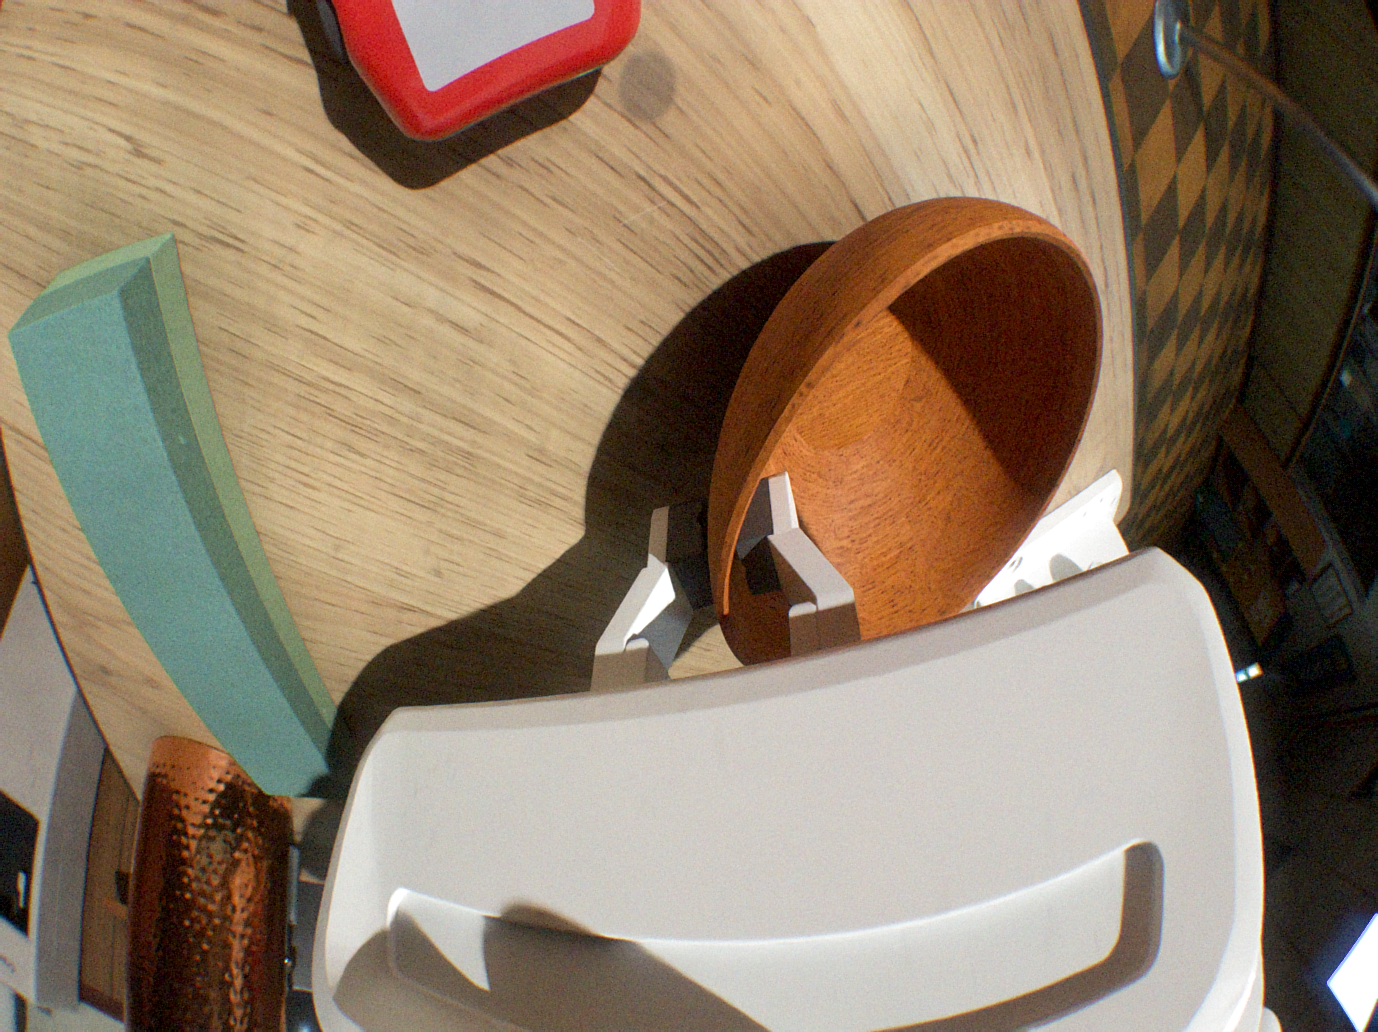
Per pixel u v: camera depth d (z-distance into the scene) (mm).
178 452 77
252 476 110
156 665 138
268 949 162
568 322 114
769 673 81
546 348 116
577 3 60
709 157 98
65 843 408
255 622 116
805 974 55
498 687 200
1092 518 258
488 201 92
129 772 182
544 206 96
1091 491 247
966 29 83
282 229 79
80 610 106
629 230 104
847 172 105
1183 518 3639
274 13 53
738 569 129
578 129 88
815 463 151
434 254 95
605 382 127
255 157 67
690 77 86
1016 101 96
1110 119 98
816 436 146
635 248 107
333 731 175
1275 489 1893
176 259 69
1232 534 2959
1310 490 1467
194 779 165
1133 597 54
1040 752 53
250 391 96
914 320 126
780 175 103
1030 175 111
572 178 94
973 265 102
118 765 175
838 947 55
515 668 194
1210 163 854
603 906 69
